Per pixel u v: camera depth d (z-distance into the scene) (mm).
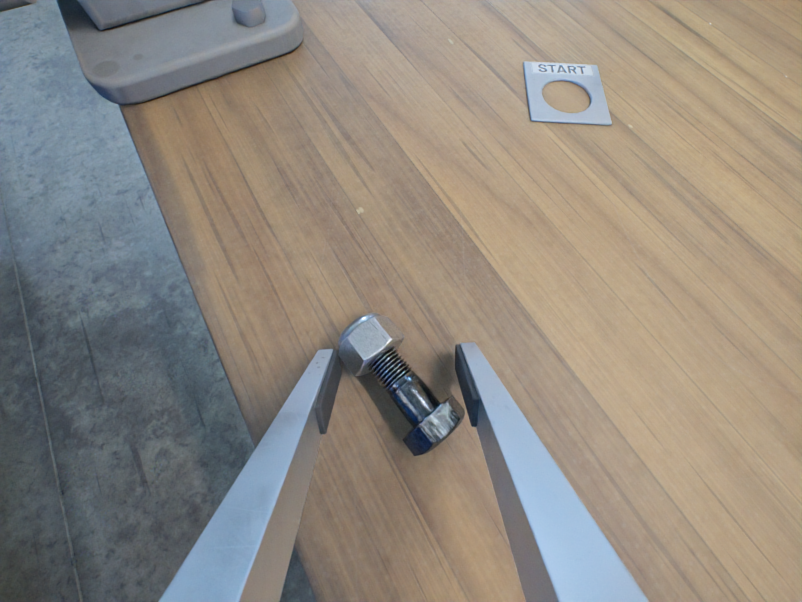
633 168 173
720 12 225
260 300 141
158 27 184
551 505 62
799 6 230
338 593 105
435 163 171
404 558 109
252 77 192
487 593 106
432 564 109
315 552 109
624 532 113
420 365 133
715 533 114
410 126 180
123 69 171
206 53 178
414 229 156
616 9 224
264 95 187
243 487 68
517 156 174
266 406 126
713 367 135
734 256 154
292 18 190
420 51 203
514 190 166
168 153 170
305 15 214
